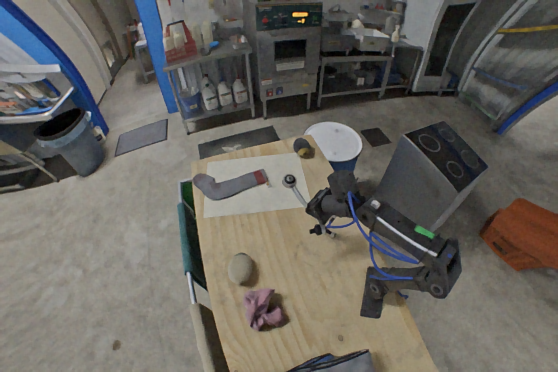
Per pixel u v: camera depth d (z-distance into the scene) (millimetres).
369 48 2485
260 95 2476
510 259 1512
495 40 2572
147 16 1858
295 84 2482
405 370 556
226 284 781
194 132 2672
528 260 1414
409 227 477
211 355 674
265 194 1021
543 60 2196
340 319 700
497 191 2078
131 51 4677
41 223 1858
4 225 1849
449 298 1431
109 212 1977
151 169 2319
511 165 2358
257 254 853
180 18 2039
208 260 836
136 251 1743
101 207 2011
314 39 2089
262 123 2742
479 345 1202
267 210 971
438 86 3187
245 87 2519
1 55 1768
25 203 2028
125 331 1309
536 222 1374
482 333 1243
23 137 1863
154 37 2083
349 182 581
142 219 1940
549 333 1268
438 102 3228
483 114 3027
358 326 679
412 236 457
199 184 1043
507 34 2285
